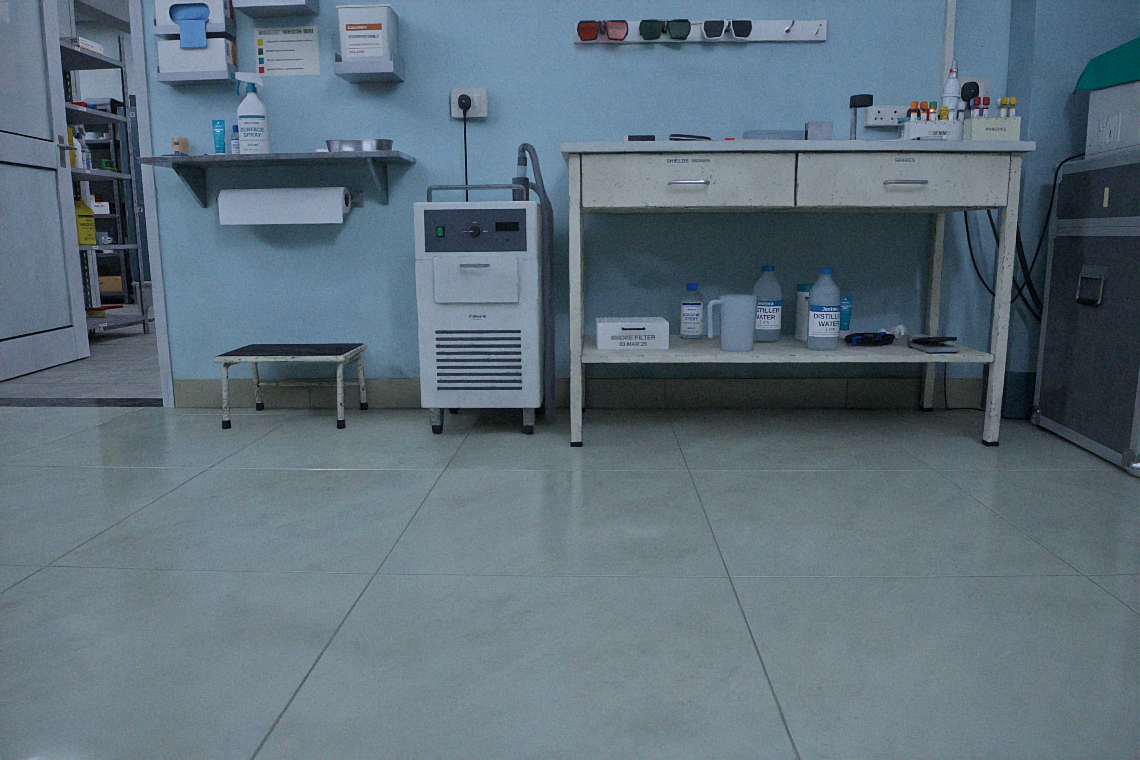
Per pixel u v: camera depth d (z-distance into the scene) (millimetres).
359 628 1122
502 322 2146
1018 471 1837
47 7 3450
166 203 2520
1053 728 865
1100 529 1461
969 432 2212
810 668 1006
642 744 858
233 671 1006
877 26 2344
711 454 2018
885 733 867
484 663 1028
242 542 1445
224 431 2297
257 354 2308
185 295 2572
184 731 878
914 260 2464
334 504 1655
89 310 4629
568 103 2419
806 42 2360
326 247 2527
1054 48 2195
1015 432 2205
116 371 3390
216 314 2580
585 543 1435
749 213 2458
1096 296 1946
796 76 2379
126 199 6988
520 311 2139
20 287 3285
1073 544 1392
